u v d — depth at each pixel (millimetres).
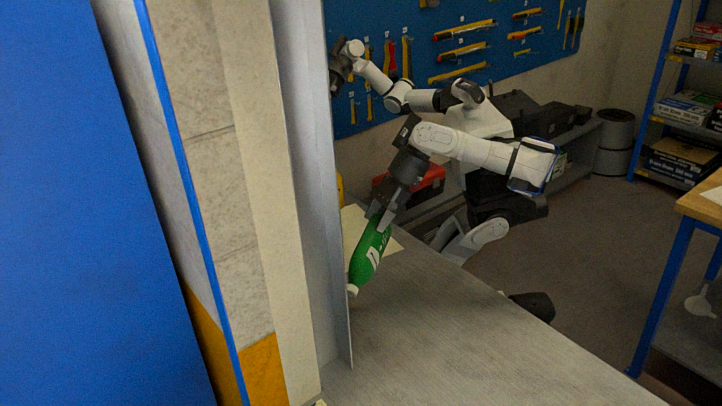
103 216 837
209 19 619
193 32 614
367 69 1975
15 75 685
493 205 1782
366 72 1981
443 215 3159
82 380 934
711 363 1996
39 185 758
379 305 1280
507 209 1828
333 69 1905
